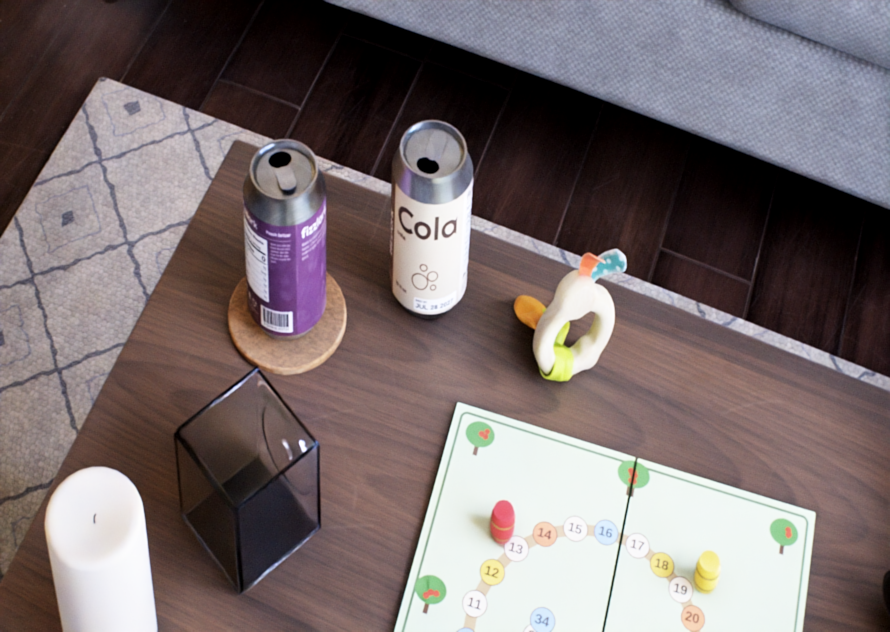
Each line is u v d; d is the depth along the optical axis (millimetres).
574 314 1263
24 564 1180
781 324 1971
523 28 1952
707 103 1908
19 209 2009
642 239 2040
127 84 2159
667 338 1340
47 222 1999
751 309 1982
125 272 1957
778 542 1222
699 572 1183
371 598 1182
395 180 1270
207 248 1372
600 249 2027
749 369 1325
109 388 1280
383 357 1313
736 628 1176
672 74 1905
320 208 1243
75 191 2032
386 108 2154
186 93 2153
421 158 1269
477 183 2082
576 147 2130
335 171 2073
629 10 1879
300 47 2216
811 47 1816
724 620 1180
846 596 1201
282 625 1165
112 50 2197
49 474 1779
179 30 2227
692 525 1228
